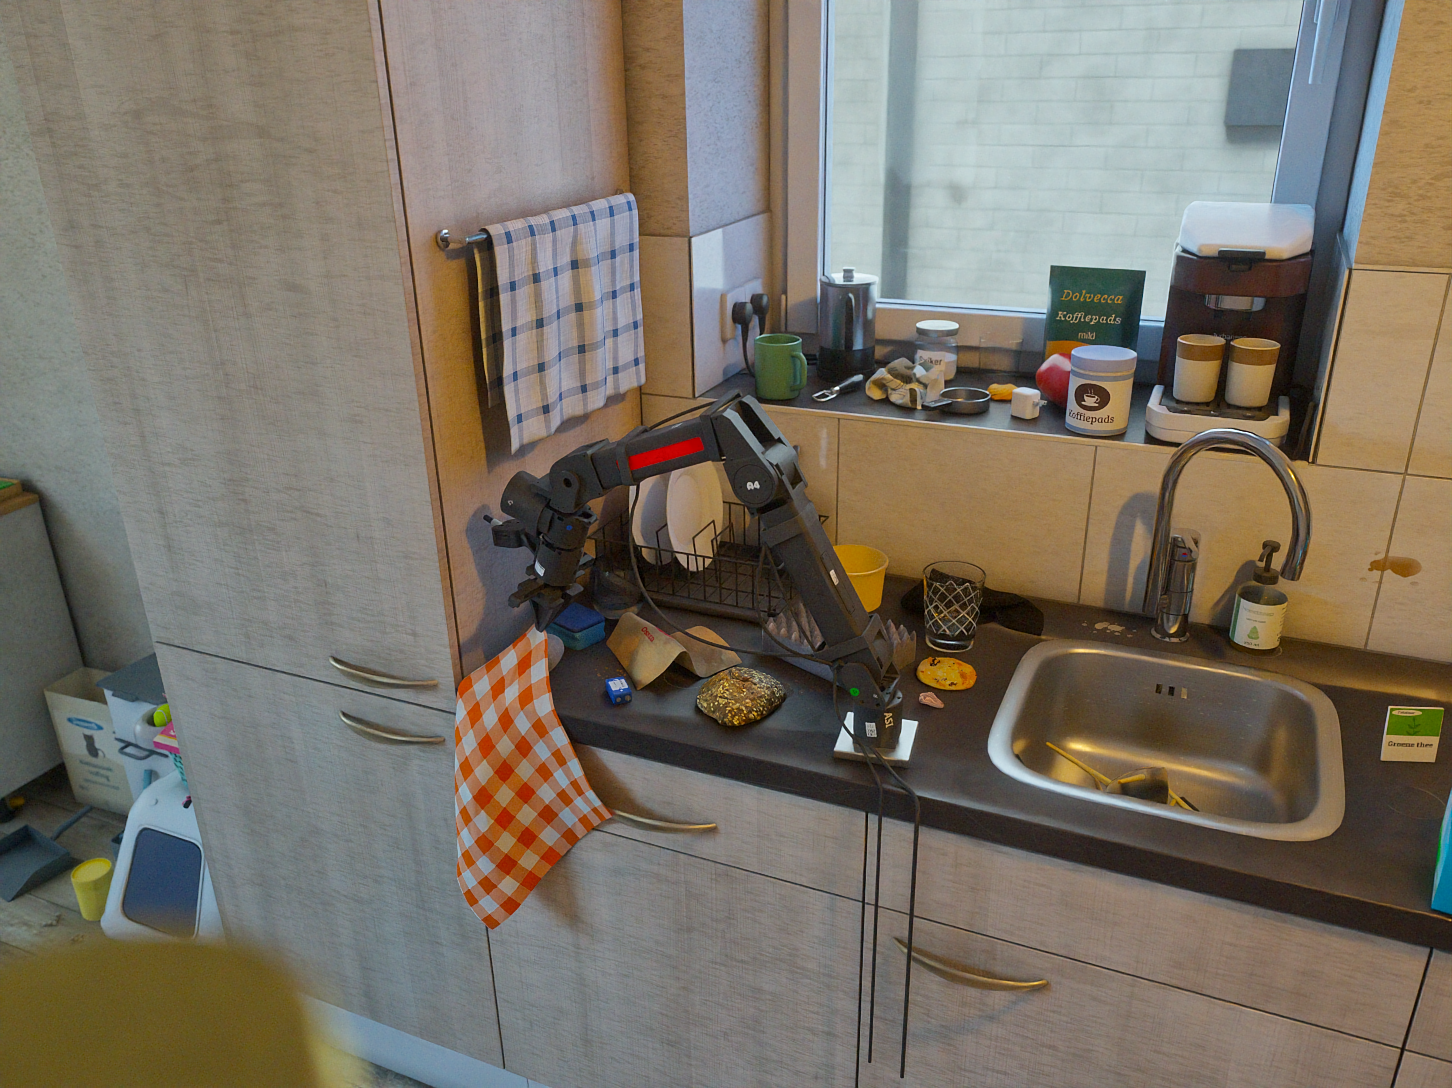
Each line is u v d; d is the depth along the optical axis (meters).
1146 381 1.983
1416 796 1.342
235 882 2.028
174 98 1.434
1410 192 1.442
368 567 1.602
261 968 0.173
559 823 1.633
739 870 1.530
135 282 1.580
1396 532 1.587
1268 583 1.620
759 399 1.940
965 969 1.437
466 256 1.500
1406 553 1.592
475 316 1.536
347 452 1.537
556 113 1.640
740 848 1.514
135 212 1.532
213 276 1.518
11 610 2.773
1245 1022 1.302
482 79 1.477
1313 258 1.670
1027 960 1.393
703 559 1.780
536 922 1.737
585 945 1.711
